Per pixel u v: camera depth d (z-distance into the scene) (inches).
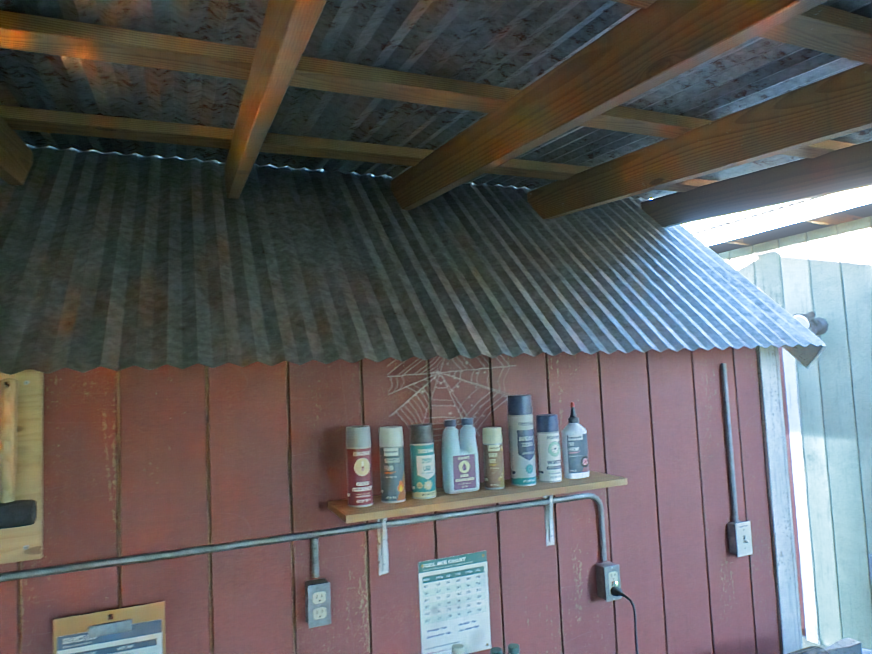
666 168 76.55
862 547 142.42
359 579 65.47
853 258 143.80
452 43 53.14
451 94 60.77
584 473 71.74
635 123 70.09
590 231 103.36
